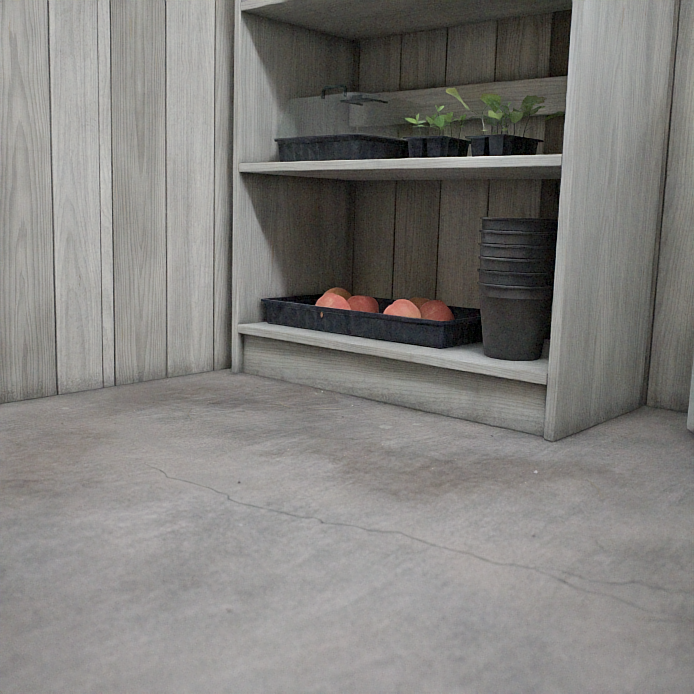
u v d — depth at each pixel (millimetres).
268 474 1246
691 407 1560
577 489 1216
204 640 758
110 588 856
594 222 1489
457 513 1104
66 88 1657
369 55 2180
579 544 1009
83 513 1064
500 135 1602
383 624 797
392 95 2105
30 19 1583
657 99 1635
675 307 1722
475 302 2041
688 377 1718
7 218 1599
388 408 1696
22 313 1646
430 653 746
